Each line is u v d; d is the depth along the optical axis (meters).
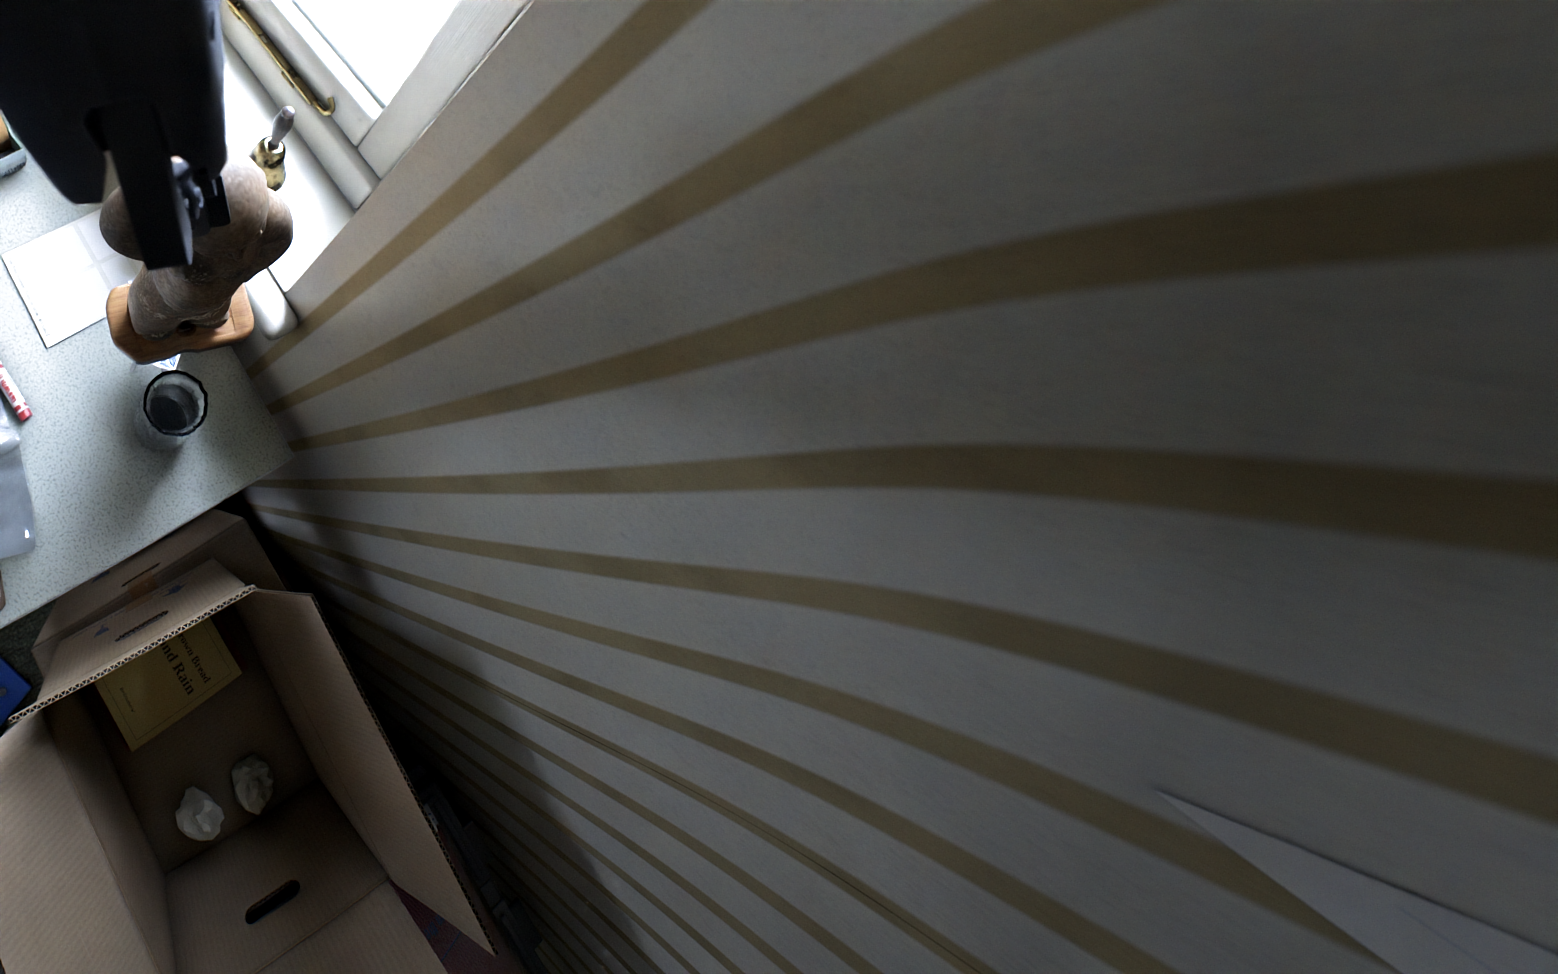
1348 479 0.103
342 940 0.467
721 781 0.267
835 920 0.238
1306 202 0.094
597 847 0.421
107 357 0.724
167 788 0.721
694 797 0.291
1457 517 0.100
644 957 0.419
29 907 0.423
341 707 0.505
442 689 0.625
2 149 0.805
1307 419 0.102
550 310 0.276
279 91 0.658
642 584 0.280
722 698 0.249
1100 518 0.123
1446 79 0.086
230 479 0.674
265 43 0.643
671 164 0.192
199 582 0.747
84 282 0.759
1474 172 0.088
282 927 0.508
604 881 0.431
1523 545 0.098
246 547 0.876
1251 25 0.091
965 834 0.177
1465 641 0.105
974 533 0.142
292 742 0.758
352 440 0.579
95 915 0.455
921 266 0.132
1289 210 0.095
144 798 0.713
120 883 0.498
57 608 1.015
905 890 0.203
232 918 0.549
